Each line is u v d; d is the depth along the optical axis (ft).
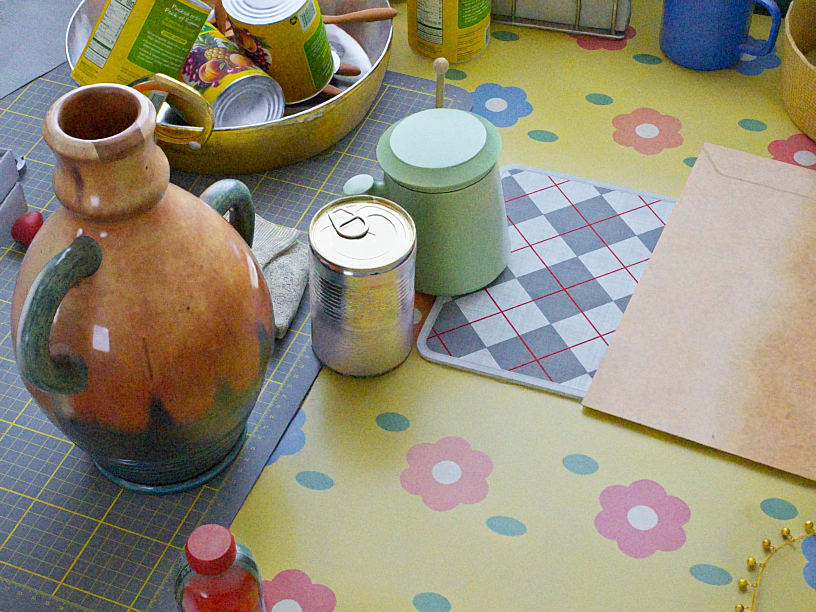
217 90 3.628
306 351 3.299
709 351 3.265
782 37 4.163
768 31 4.185
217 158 3.648
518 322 3.348
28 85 4.039
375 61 4.045
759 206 3.613
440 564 2.889
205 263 2.637
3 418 3.169
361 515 2.978
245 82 3.652
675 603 2.816
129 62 3.542
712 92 3.982
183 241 2.610
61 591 2.848
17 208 3.608
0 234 3.546
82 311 2.575
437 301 3.401
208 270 2.640
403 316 3.156
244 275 2.728
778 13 3.844
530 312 3.370
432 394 3.211
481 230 3.300
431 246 3.301
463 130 3.261
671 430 3.103
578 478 3.037
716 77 4.031
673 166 3.759
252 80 3.663
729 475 3.037
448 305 3.391
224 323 2.665
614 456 3.078
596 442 3.106
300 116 3.590
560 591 2.840
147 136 2.446
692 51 4.000
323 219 3.099
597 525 2.951
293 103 3.936
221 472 3.029
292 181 3.727
